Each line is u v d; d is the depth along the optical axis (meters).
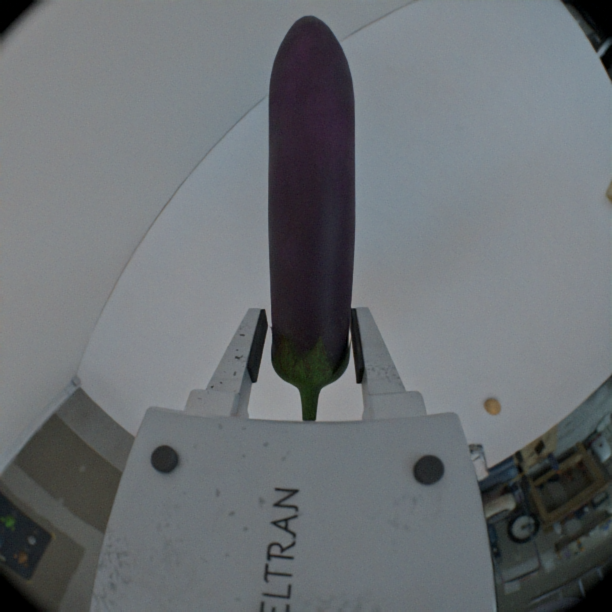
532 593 0.995
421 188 0.369
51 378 0.454
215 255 0.448
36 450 0.879
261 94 0.312
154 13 0.081
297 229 0.093
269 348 0.522
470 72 0.263
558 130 0.266
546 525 1.534
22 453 0.778
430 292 0.442
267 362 0.537
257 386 0.570
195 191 0.401
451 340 0.480
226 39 0.156
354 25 0.239
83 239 0.259
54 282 0.254
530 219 0.357
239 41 0.170
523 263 0.395
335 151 0.095
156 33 0.100
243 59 0.204
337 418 0.594
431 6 0.209
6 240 0.127
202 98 0.227
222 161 0.377
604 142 0.235
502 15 0.178
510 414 0.568
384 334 0.486
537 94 0.246
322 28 0.088
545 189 0.326
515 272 0.405
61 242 0.217
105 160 0.188
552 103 0.244
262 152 0.368
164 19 0.092
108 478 1.208
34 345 0.289
